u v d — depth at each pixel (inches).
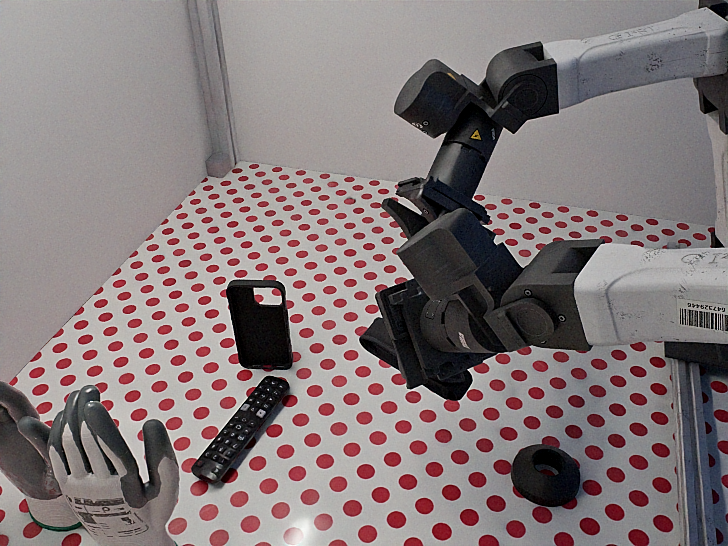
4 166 35.33
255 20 50.02
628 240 47.72
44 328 40.33
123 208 45.90
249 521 31.12
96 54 40.71
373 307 42.69
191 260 47.01
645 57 28.03
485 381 37.58
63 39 37.87
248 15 49.95
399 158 53.33
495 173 51.61
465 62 47.22
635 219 49.76
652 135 46.33
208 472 32.33
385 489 32.30
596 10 42.71
